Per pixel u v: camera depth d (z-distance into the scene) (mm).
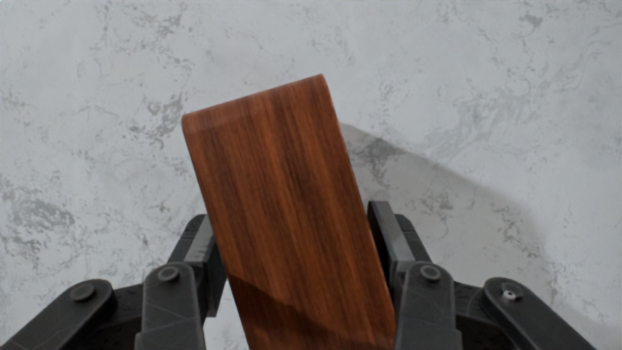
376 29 167
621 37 168
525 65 168
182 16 166
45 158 168
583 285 171
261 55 167
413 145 169
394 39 167
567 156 169
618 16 168
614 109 169
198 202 169
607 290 171
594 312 172
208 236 104
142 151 168
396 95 168
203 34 167
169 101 168
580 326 172
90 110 167
